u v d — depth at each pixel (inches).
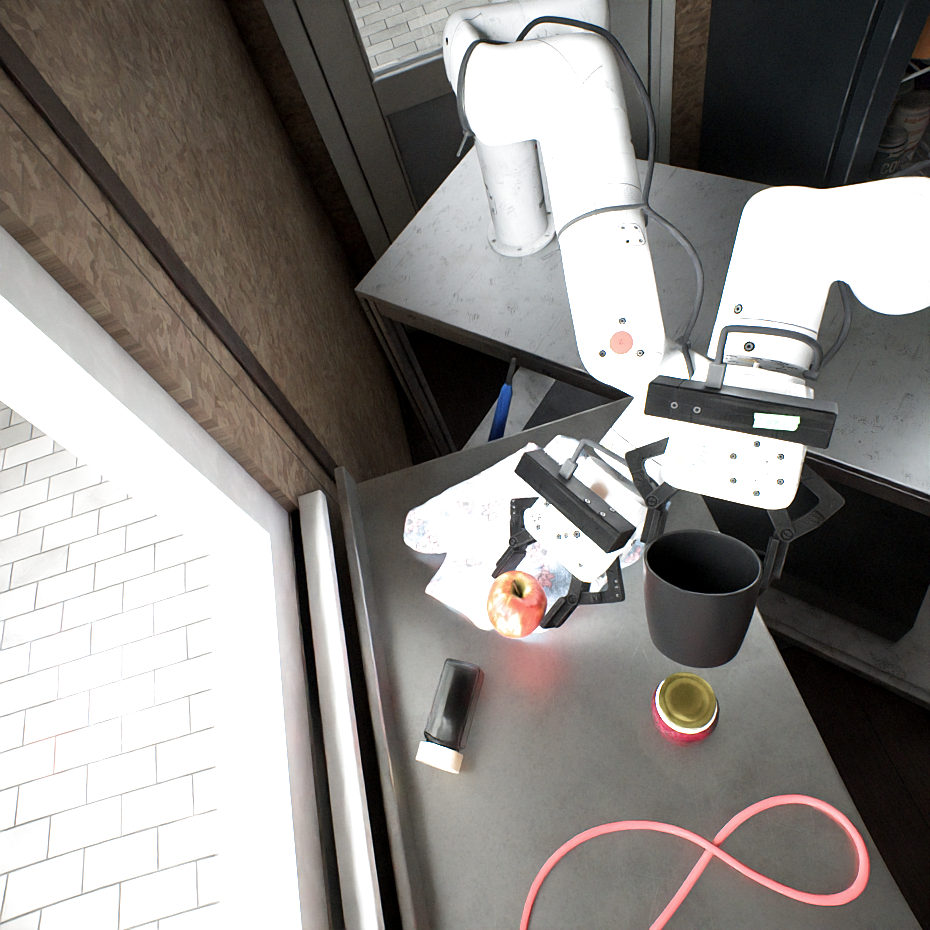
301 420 38.00
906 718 57.37
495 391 83.76
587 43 24.60
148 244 25.73
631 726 29.04
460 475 37.09
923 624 55.19
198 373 26.91
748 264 20.75
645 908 25.83
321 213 70.42
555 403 68.90
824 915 24.63
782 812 26.36
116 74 28.37
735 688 28.88
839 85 47.01
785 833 26.01
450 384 85.90
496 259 47.97
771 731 27.80
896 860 53.06
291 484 33.60
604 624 31.39
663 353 24.33
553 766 28.95
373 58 128.89
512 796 28.74
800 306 20.19
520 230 46.38
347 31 59.89
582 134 24.71
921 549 54.26
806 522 20.93
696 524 32.78
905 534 55.10
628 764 28.36
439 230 50.80
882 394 36.45
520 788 28.82
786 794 26.46
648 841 26.87
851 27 44.38
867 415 36.06
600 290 23.49
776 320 20.25
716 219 45.19
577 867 26.97
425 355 89.24
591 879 26.67
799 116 52.73
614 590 26.65
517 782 28.96
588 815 27.77
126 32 31.15
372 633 32.02
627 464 23.35
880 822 54.34
